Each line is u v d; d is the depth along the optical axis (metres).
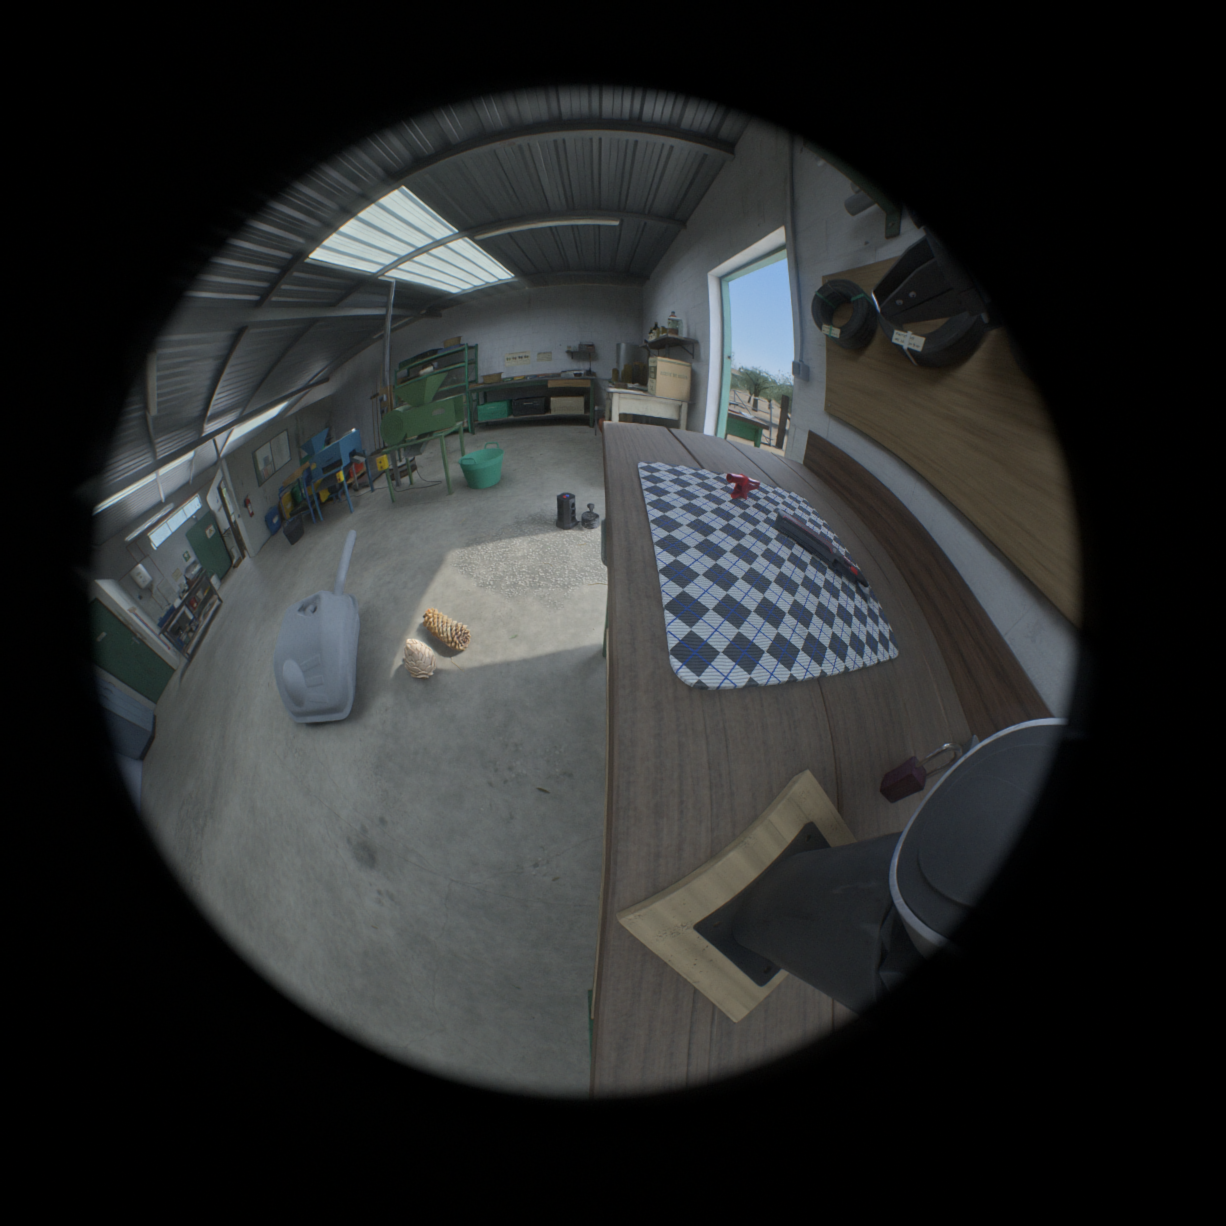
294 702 0.663
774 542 0.296
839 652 0.180
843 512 0.440
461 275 1.376
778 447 4.944
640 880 0.086
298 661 0.731
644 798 0.126
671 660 0.188
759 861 0.069
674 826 0.111
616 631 0.211
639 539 0.291
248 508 1.614
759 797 0.114
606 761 0.749
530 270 1.754
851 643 0.185
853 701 0.145
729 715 0.160
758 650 0.190
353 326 1.285
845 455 0.446
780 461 0.625
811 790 0.093
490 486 2.445
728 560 0.265
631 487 0.379
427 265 0.782
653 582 0.247
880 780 0.074
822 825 0.069
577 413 3.951
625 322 3.159
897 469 0.255
